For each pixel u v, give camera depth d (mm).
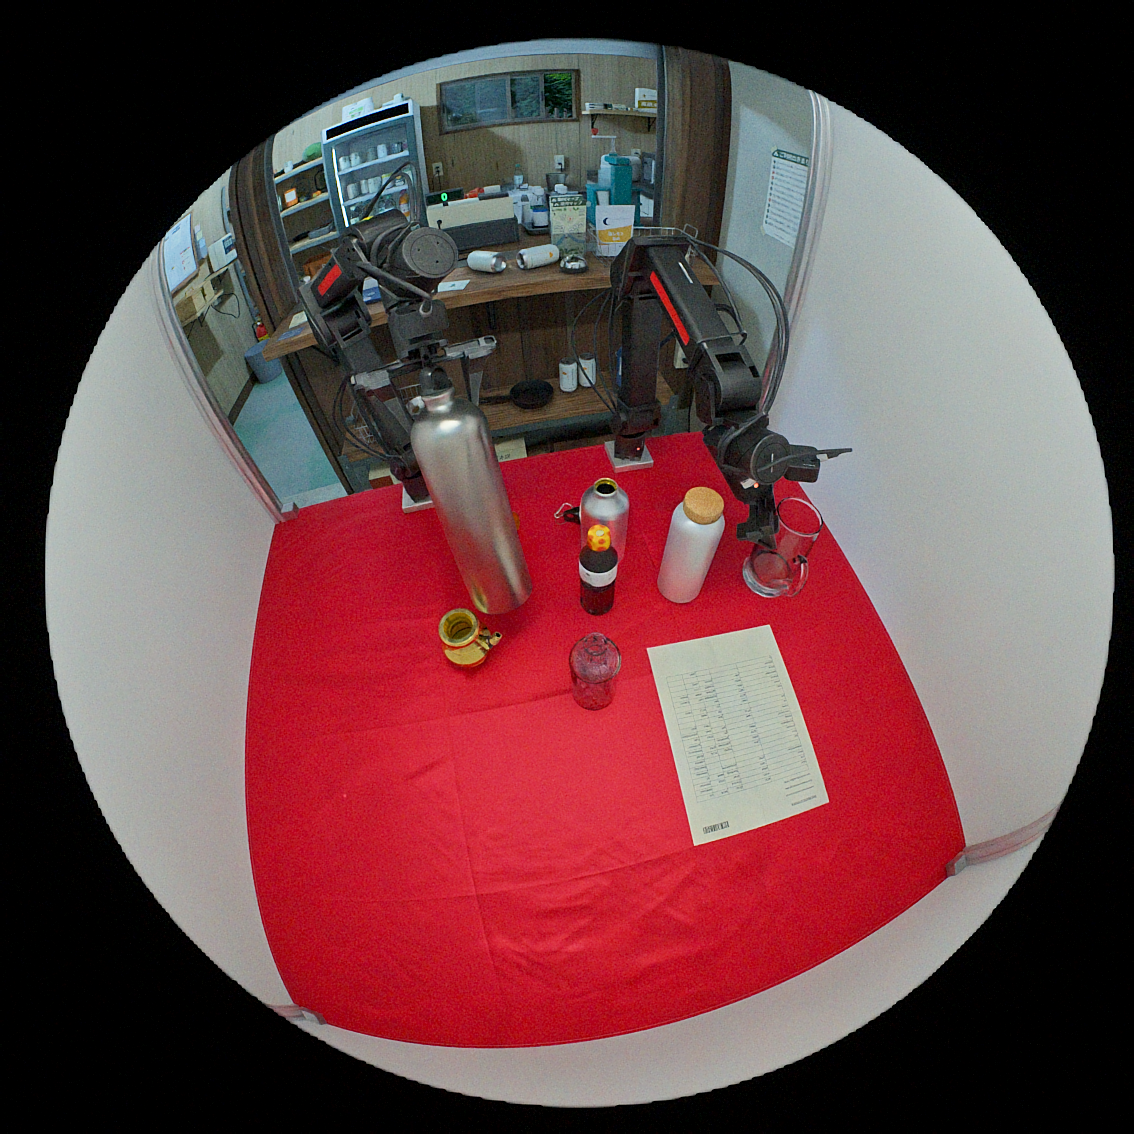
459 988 394
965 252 286
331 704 618
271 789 534
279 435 2190
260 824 500
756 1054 199
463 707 621
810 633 675
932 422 483
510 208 1243
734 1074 161
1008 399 334
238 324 2282
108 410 308
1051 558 315
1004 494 383
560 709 620
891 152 268
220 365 2111
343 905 449
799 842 497
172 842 309
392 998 371
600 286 1132
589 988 401
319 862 481
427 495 825
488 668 655
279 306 1097
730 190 1038
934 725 558
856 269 514
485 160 2352
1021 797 333
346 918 438
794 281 640
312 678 641
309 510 846
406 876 483
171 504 486
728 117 844
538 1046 341
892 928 371
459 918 455
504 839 518
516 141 2260
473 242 1309
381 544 789
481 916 458
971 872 361
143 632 391
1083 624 253
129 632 361
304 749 575
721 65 580
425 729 602
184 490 522
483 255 1096
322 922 428
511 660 662
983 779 431
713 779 557
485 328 1432
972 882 324
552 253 1121
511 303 1375
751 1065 172
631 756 580
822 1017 225
